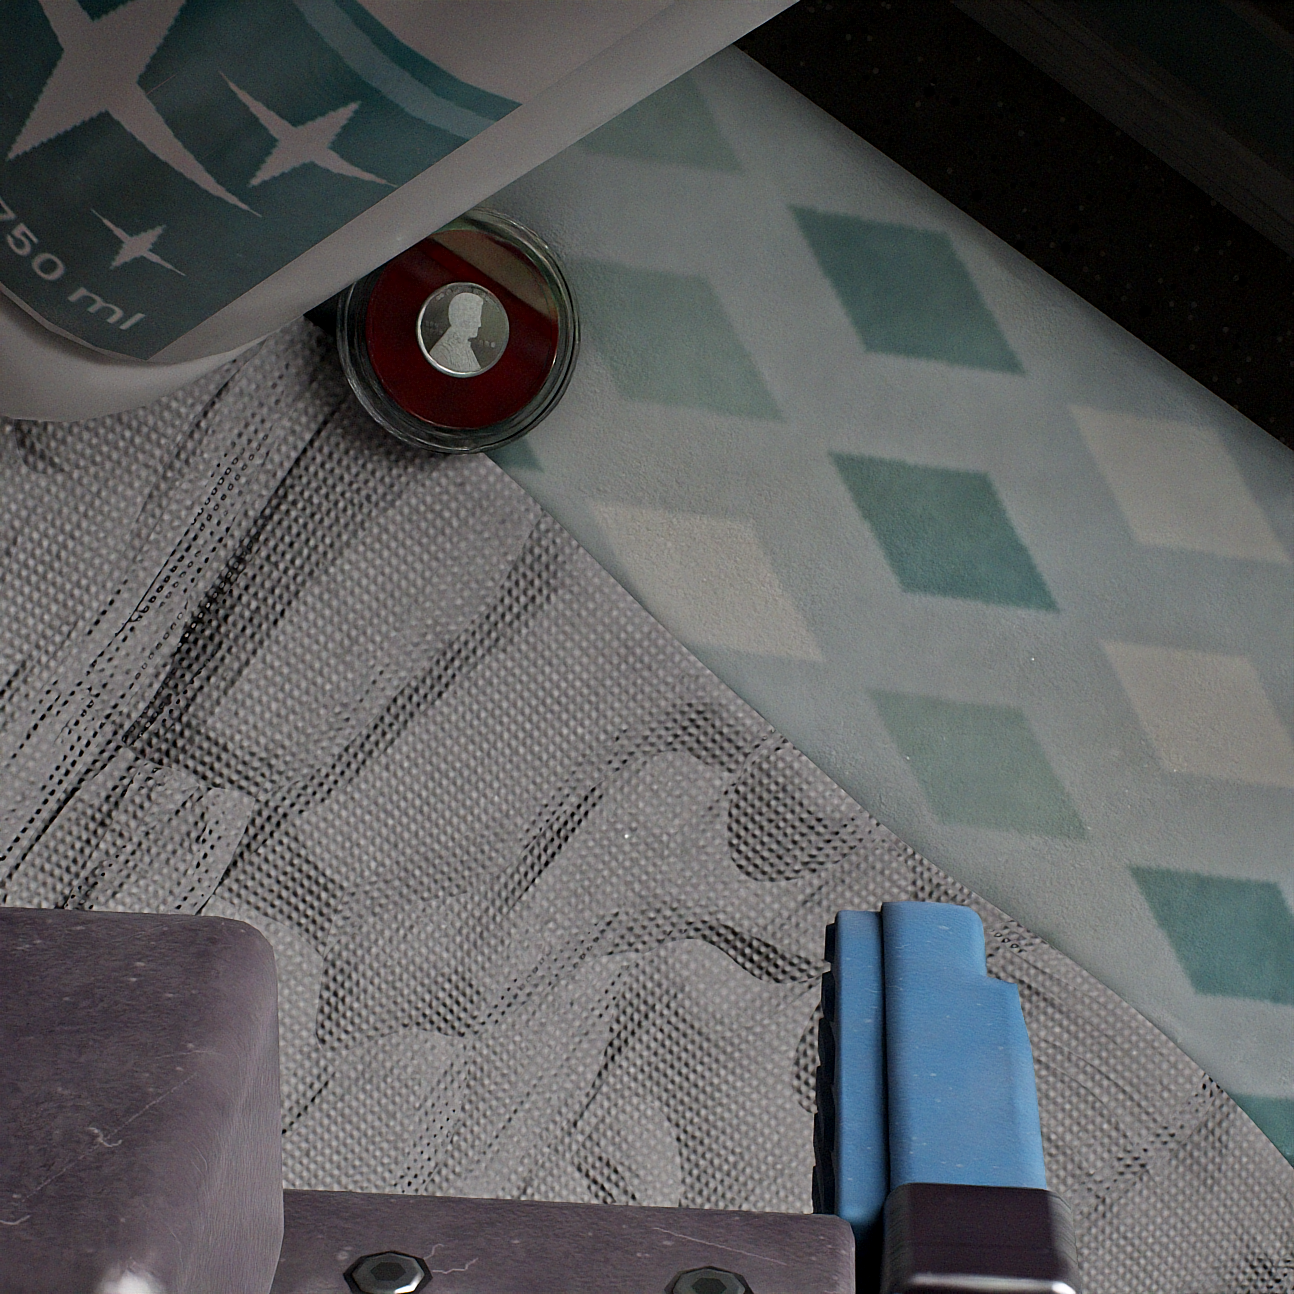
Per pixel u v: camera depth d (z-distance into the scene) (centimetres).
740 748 44.2
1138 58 122.5
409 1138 44.9
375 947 44.2
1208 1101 46.4
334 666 43.2
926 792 45.0
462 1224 18.8
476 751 43.8
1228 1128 46.6
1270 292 137.8
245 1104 16.6
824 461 43.7
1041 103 134.6
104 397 37.4
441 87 30.2
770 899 44.8
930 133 134.2
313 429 42.4
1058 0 121.6
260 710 43.2
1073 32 122.5
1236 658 45.2
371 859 43.9
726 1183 45.7
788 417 43.5
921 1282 19.4
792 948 45.0
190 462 42.3
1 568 42.3
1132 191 136.0
